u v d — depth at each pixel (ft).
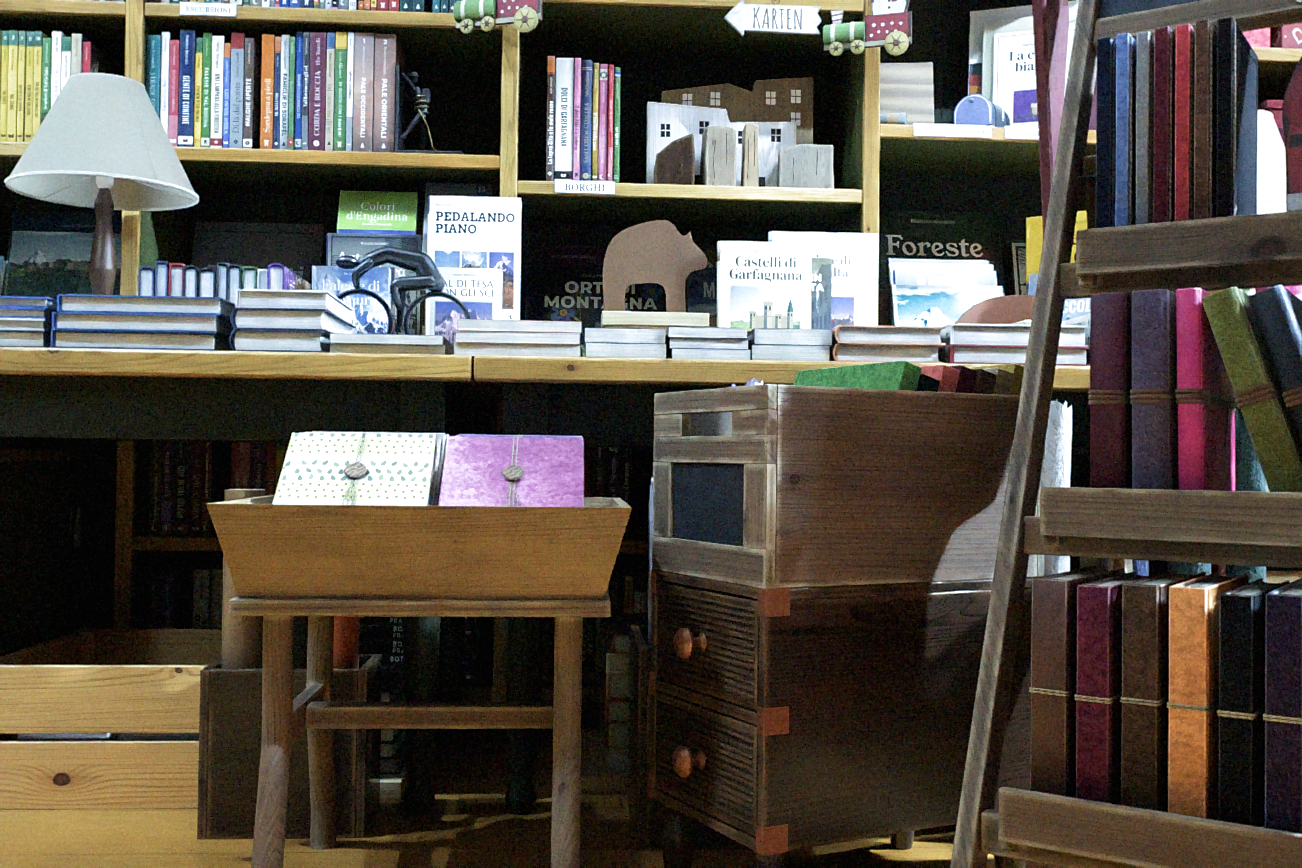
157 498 7.642
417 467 4.920
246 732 5.462
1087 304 7.792
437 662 5.897
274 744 4.440
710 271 8.506
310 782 5.316
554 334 5.777
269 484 7.679
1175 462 4.056
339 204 7.815
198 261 8.334
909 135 7.872
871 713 4.482
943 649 4.636
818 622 4.381
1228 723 3.512
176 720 5.914
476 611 4.434
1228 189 4.291
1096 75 4.542
